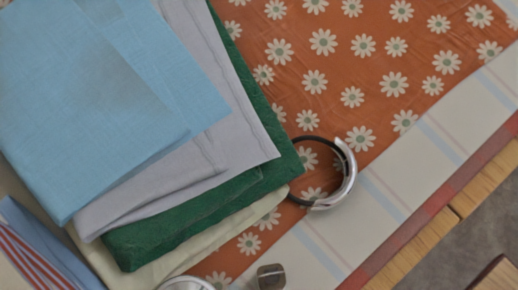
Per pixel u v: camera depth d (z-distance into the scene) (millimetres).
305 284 675
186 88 688
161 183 657
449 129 706
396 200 691
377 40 724
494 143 705
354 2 733
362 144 702
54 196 657
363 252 681
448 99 713
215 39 711
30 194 693
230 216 681
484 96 713
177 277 643
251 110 694
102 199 662
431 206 692
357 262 679
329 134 704
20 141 675
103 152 669
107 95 682
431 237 694
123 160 663
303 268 678
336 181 694
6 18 722
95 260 669
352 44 723
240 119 689
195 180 658
